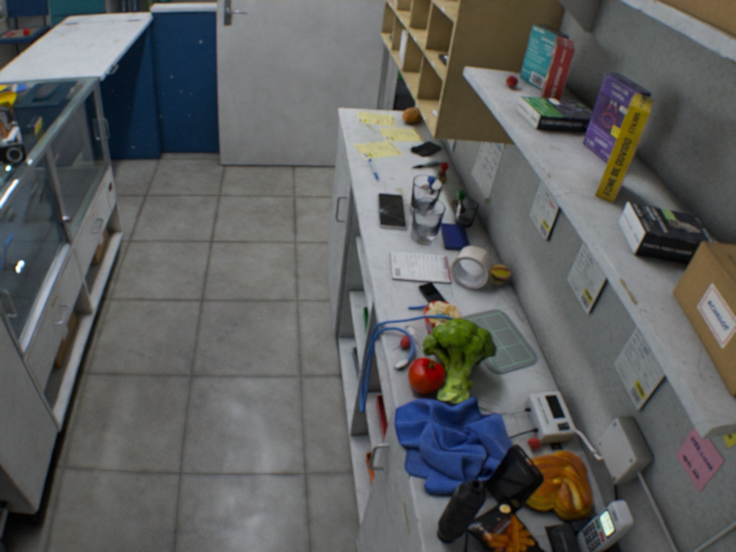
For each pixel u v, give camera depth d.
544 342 1.173
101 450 1.798
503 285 1.345
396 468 1.047
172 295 2.457
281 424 1.995
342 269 2.000
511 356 1.157
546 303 1.168
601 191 0.690
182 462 1.816
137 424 1.908
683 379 0.453
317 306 2.505
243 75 3.019
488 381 1.100
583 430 0.991
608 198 0.689
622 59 0.855
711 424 0.412
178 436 1.896
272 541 1.634
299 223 2.992
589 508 0.856
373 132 1.939
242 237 2.846
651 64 0.777
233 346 2.265
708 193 0.670
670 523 0.709
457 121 1.199
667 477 0.731
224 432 1.937
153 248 2.703
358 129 1.946
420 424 0.976
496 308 1.276
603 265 0.595
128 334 2.243
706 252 0.495
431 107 1.339
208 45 3.027
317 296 2.557
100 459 1.770
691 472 0.678
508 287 1.341
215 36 2.996
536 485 0.772
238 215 2.995
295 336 2.348
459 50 1.086
